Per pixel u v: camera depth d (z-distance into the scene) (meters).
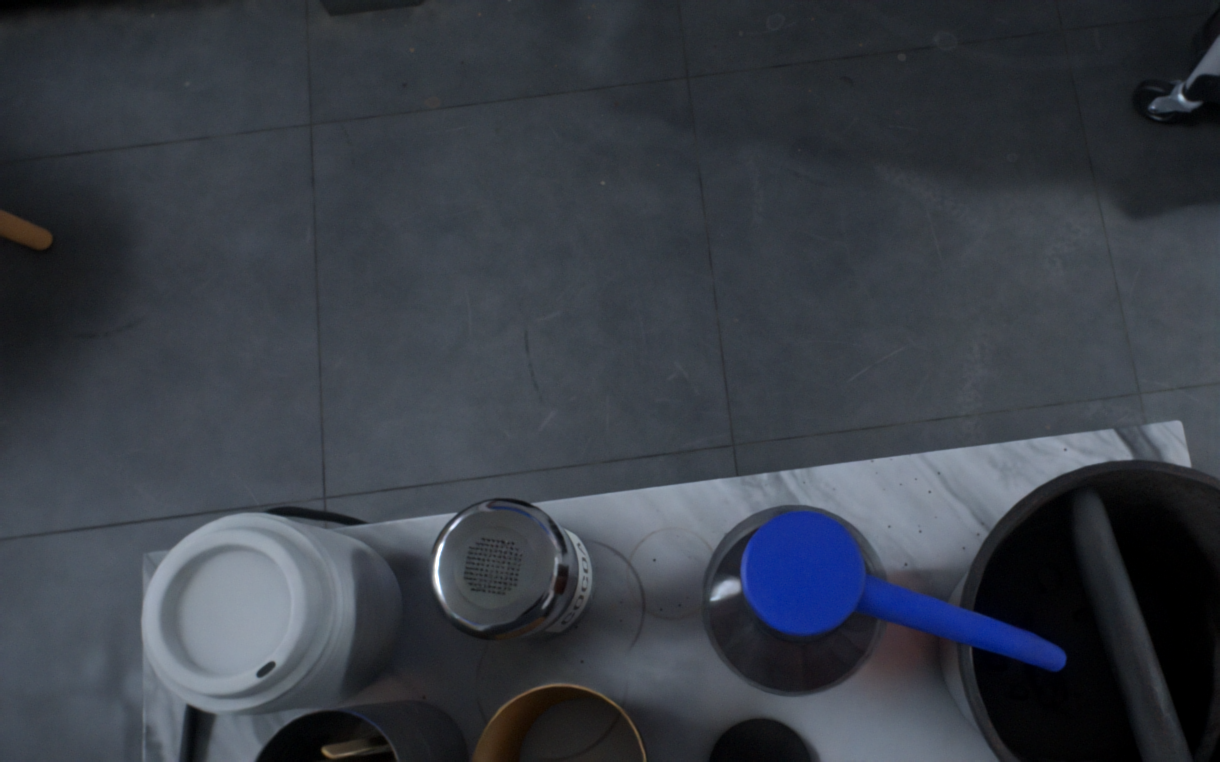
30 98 1.676
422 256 1.605
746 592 0.282
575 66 1.670
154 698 0.579
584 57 1.673
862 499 0.595
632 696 0.574
